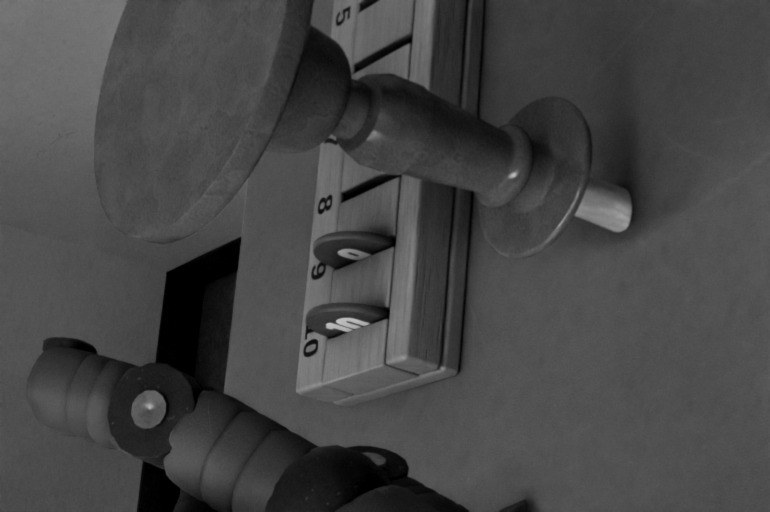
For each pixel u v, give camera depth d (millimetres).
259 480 237
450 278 579
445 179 483
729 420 461
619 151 525
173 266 2719
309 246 681
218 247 2608
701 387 474
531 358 544
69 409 255
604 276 520
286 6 403
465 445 566
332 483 231
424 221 576
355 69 633
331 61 448
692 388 477
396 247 582
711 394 470
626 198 509
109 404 251
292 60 405
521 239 498
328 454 235
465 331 578
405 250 577
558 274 540
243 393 703
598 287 522
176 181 436
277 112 409
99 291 2686
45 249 2650
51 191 2471
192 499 256
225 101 421
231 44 424
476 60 598
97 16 1931
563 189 484
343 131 467
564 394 526
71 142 2291
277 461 236
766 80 472
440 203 581
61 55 2040
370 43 624
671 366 486
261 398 690
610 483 499
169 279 2743
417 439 590
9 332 2603
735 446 458
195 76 439
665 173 504
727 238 475
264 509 237
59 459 2616
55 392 256
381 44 617
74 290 2665
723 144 484
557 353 533
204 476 242
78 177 2408
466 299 581
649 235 505
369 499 228
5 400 2586
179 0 457
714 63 493
